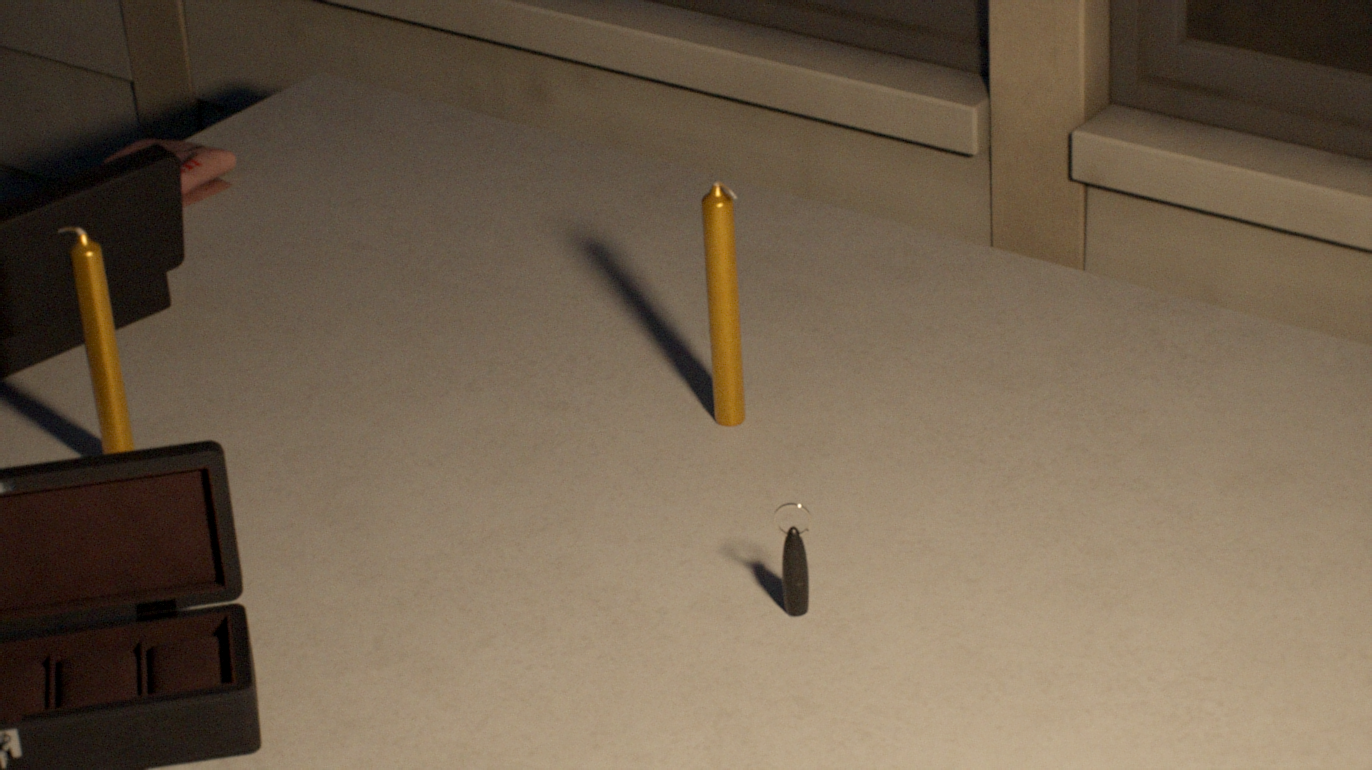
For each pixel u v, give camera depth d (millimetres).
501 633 1990
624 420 2225
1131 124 2532
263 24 3101
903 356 2285
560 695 1925
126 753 1872
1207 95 2509
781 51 2709
